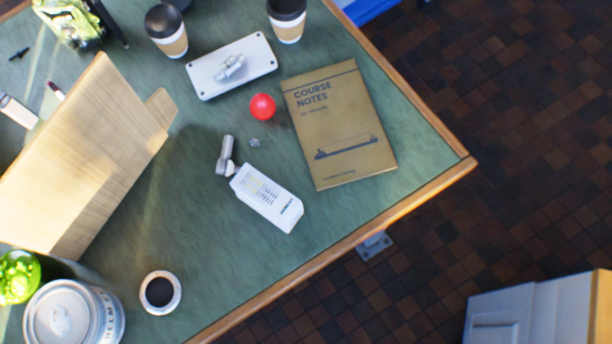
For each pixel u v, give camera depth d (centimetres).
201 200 91.5
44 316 78.5
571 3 178.4
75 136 72.3
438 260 160.5
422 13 187.5
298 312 163.3
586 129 164.6
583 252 153.9
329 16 98.2
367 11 168.3
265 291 84.7
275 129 93.1
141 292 87.5
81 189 80.9
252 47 96.6
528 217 159.6
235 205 90.1
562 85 170.2
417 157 86.9
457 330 153.6
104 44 105.8
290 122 93.0
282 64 96.9
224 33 101.3
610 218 155.4
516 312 116.2
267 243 87.0
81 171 78.2
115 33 98.9
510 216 160.7
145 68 102.2
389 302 159.4
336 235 85.3
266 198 80.4
